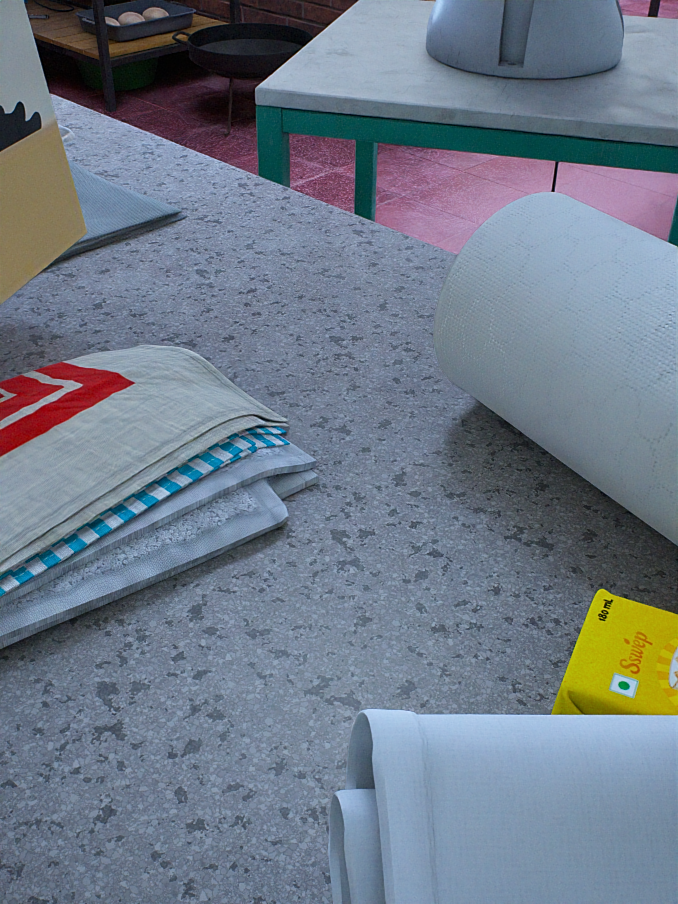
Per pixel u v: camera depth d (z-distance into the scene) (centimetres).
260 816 33.3
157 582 42.3
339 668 38.6
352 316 61.4
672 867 23.0
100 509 42.0
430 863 21.6
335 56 101.4
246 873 31.7
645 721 24.9
